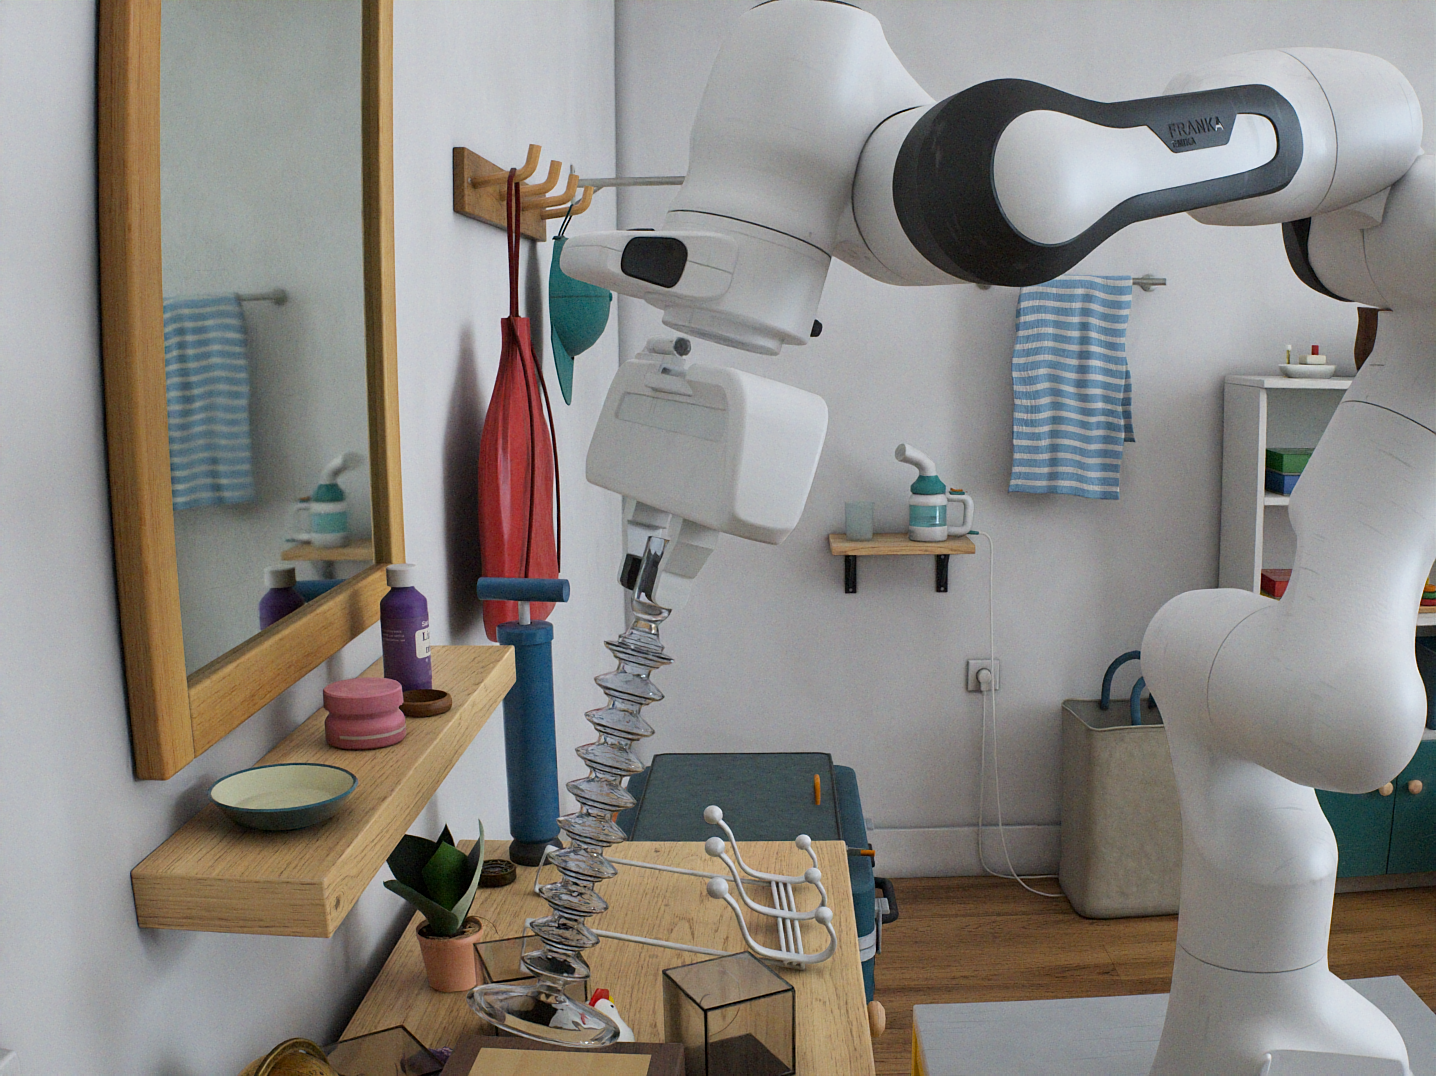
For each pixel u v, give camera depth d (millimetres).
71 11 690
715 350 3447
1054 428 3364
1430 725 3305
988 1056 1073
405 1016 1134
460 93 1670
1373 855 3302
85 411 735
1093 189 642
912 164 642
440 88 1566
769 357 3448
